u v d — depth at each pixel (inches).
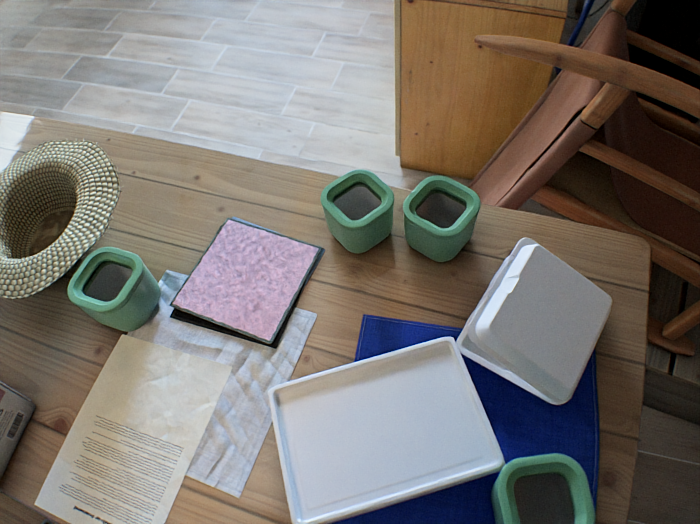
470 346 32.11
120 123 91.62
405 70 65.24
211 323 34.74
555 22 53.64
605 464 27.97
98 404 32.54
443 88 65.61
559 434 29.09
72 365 34.21
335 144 84.22
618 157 38.45
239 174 41.91
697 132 50.55
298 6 105.60
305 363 32.79
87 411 32.35
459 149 73.31
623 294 33.29
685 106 31.85
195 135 88.25
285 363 32.88
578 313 29.69
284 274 36.09
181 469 29.98
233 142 86.55
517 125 66.61
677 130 51.49
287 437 28.67
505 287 29.96
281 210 39.56
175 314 35.40
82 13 113.42
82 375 33.76
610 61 33.27
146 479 29.86
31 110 96.52
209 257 37.45
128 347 34.48
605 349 31.48
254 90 93.02
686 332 52.49
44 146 40.64
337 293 35.25
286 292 35.30
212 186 41.48
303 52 97.48
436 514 27.54
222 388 32.37
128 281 32.98
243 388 32.27
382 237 36.29
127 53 102.71
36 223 40.93
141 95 95.19
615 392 30.04
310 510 26.60
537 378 28.46
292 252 37.02
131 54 102.37
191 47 101.56
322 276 36.08
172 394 32.47
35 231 40.55
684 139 50.70
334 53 96.48
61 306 36.75
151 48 102.73
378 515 27.79
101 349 34.65
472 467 26.98
